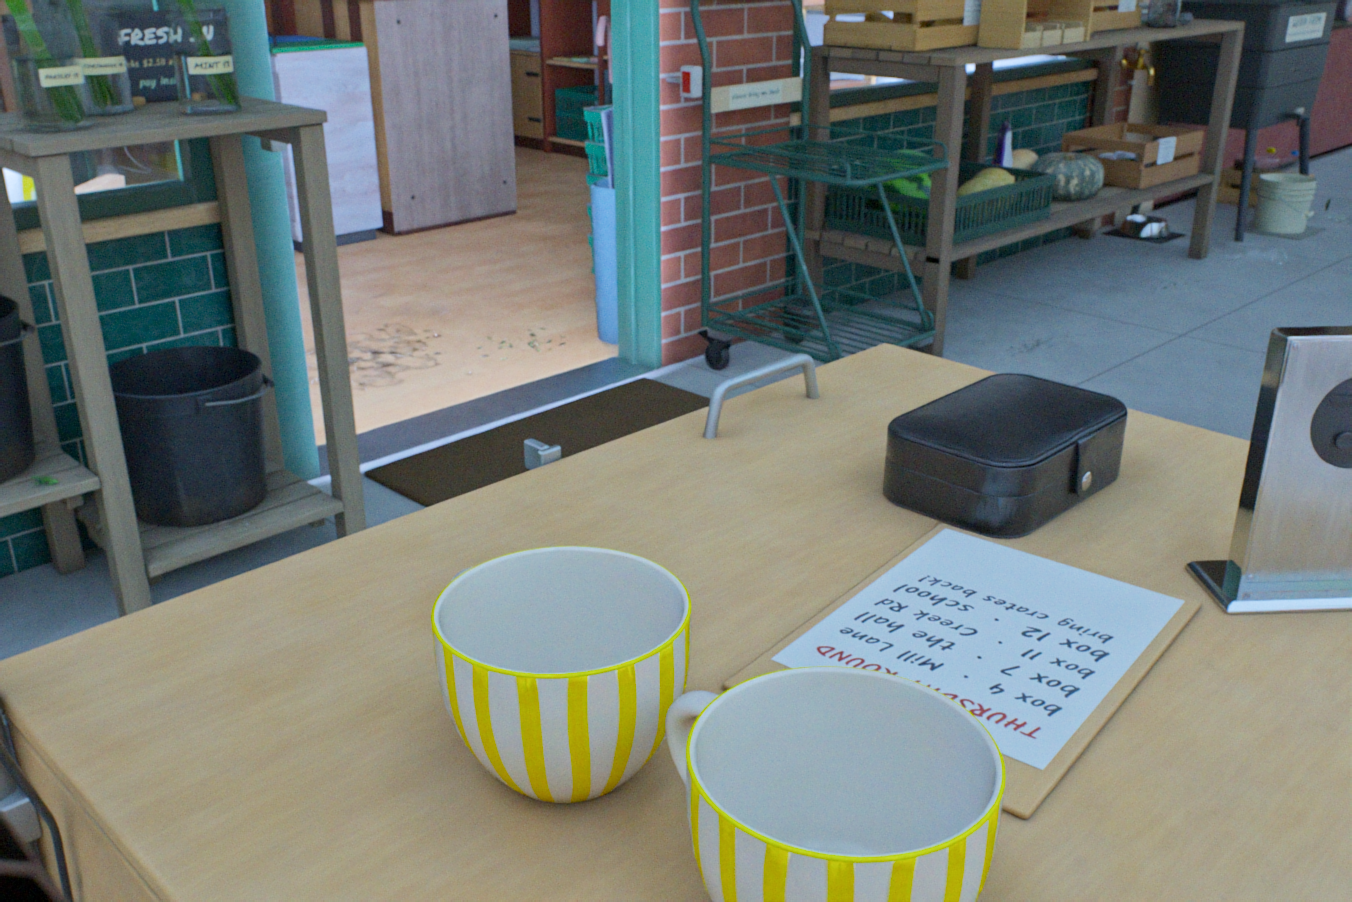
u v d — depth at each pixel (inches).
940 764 18.68
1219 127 168.10
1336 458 26.45
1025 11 127.44
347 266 173.01
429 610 27.18
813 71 133.86
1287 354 25.40
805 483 33.30
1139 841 20.27
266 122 79.21
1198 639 25.99
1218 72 166.27
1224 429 116.35
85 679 24.73
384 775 21.91
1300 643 25.83
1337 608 26.98
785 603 27.42
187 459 85.03
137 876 20.44
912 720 18.92
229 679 24.71
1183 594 27.74
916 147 154.22
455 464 107.88
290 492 92.67
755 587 28.08
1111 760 22.24
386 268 171.94
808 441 36.01
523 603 23.06
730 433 36.60
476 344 140.61
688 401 121.99
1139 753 22.42
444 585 28.21
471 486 103.64
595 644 23.39
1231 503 32.08
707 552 29.66
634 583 22.76
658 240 127.24
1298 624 26.54
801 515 31.50
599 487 33.10
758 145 133.71
